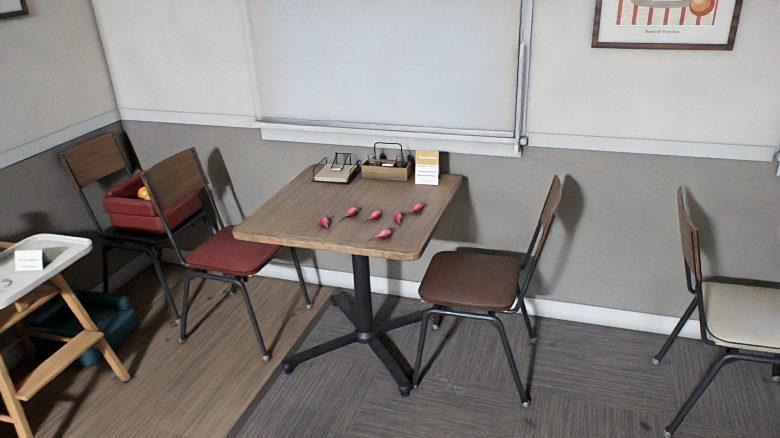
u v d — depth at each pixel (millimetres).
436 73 2577
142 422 2432
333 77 2731
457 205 2864
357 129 2795
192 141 3177
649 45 2292
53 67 2818
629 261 2722
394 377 2528
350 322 2997
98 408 2514
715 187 2467
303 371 2677
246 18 2758
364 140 2848
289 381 2621
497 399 2475
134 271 3470
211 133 3117
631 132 2473
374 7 2533
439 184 2629
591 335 2832
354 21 2586
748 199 2448
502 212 2808
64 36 2859
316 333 2925
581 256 2783
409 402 2478
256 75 2871
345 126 2809
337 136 2883
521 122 2579
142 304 3213
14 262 2219
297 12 2647
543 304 2949
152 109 3165
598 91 2443
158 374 2695
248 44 2812
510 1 2359
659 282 2722
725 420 2326
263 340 2891
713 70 2282
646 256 2687
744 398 2428
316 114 2840
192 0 2819
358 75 2690
